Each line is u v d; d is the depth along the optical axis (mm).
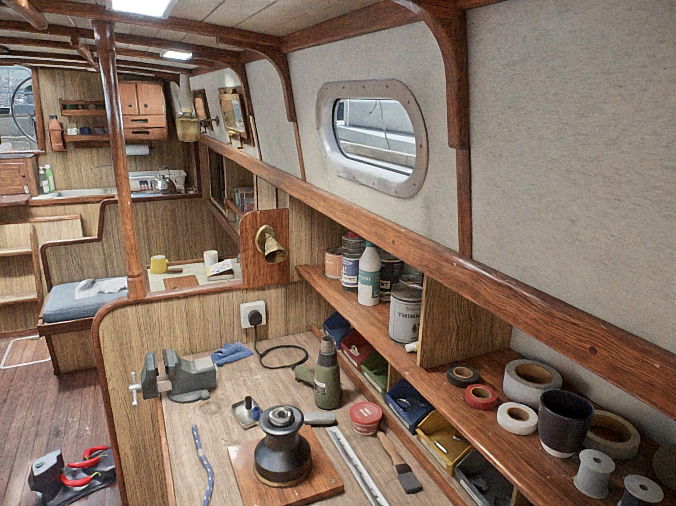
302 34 1031
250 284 1581
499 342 1112
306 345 1652
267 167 1603
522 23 501
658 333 451
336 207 1096
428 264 773
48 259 3074
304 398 1360
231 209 2856
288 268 1623
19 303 3435
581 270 517
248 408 1299
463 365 1019
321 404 1302
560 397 813
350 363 1545
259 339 1677
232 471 1088
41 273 3506
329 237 1655
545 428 771
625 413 869
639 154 422
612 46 418
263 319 1623
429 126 708
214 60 1550
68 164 3870
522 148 549
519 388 910
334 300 1355
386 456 1143
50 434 2427
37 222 3521
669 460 710
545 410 765
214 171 3357
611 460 707
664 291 434
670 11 367
